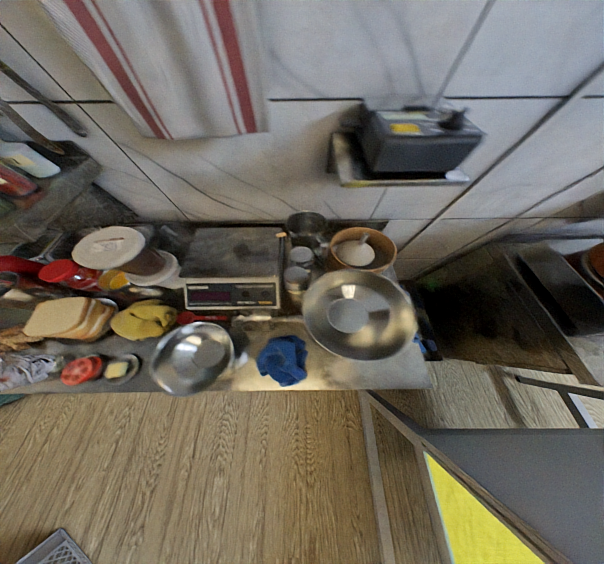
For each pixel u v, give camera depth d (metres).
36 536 0.785
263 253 0.436
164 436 0.953
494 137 0.322
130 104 0.236
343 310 0.452
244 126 0.262
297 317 0.406
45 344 0.414
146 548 0.767
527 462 0.320
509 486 0.269
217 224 0.541
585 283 0.449
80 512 0.819
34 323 0.365
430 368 1.112
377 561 0.747
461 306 0.779
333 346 0.359
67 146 0.325
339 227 0.563
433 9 0.195
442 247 0.719
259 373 0.380
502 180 0.412
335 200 0.465
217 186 0.418
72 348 0.409
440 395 1.040
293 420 0.985
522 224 0.576
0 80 0.245
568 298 0.477
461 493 0.366
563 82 0.253
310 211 0.470
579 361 0.448
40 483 0.867
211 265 0.419
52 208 0.291
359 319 0.440
